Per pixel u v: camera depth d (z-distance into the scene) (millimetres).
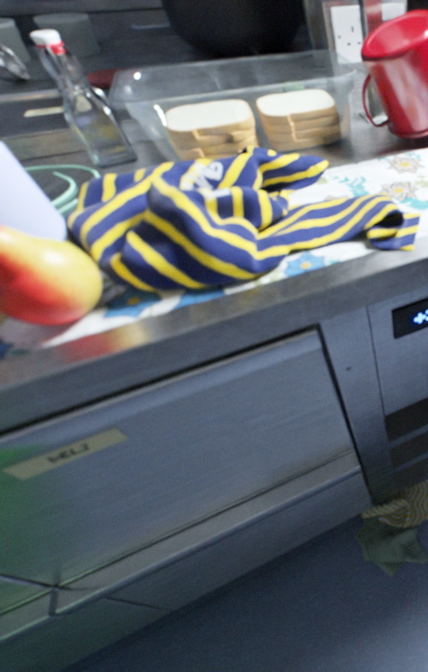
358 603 913
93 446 398
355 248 407
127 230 367
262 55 937
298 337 387
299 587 934
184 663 837
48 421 319
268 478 608
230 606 907
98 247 344
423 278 421
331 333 453
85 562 528
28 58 955
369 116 565
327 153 576
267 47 972
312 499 737
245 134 536
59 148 559
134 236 341
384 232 407
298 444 582
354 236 423
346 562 971
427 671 831
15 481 382
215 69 897
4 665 611
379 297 408
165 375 353
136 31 1797
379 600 917
